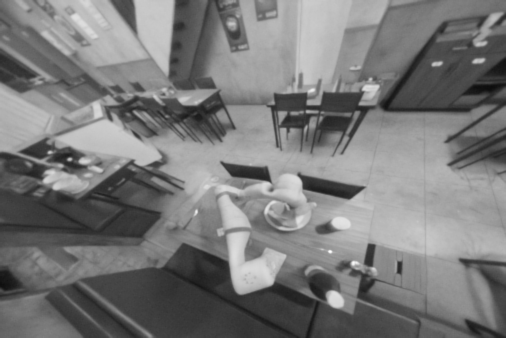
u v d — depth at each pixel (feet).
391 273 2.293
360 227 2.036
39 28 9.368
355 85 4.504
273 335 1.886
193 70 8.924
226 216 1.317
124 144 5.874
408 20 4.872
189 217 2.593
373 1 3.412
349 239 1.969
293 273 1.844
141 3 5.085
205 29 6.786
